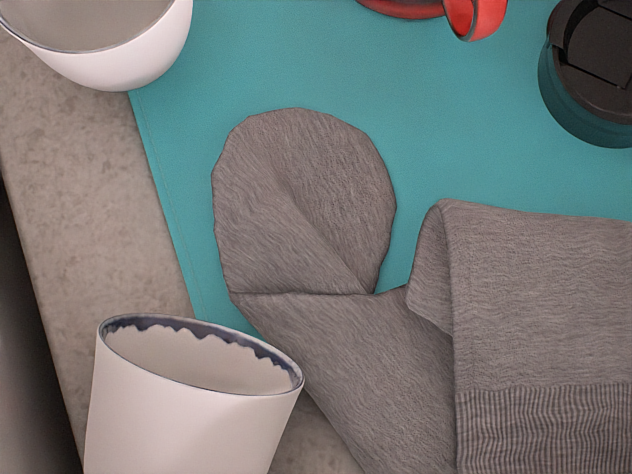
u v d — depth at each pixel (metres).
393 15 0.507
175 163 0.500
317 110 0.504
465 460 0.459
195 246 0.492
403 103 0.505
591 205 0.494
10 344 0.511
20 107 0.510
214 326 0.470
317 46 0.510
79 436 0.480
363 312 0.462
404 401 0.459
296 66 0.509
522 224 0.468
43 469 0.499
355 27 0.512
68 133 0.507
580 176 0.497
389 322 0.466
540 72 0.499
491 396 0.460
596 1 0.485
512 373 0.458
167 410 0.397
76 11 0.498
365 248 0.485
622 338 0.464
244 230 0.466
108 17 0.505
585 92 0.479
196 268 0.490
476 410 0.460
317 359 0.459
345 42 0.511
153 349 0.462
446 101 0.505
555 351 0.458
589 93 0.478
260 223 0.466
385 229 0.488
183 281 0.493
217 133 0.502
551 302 0.461
